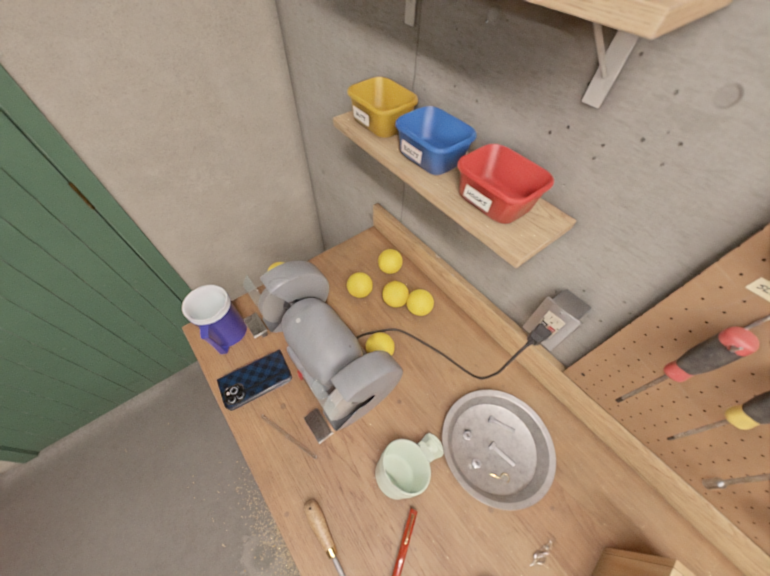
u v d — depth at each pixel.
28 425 1.356
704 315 0.412
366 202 1.063
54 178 0.861
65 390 1.349
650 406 0.548
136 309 1.290
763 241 0.334
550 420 0.722
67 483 1.433
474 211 0.519
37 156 0.812
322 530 0.591
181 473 1.455
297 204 1.424
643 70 0.360
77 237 0.990
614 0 0.249
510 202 0.450
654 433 0.570
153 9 0.761
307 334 0.639
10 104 0.719
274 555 1.293
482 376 0.778
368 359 0.576
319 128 1.063
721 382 0.437
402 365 0.794
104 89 0.803
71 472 1.457
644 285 0.479
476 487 0.644
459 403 0.713
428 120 0.605
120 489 1.420
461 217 0.516
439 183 0.559
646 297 0.485
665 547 0.596
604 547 0.596
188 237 1.214
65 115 0.792
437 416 0.727
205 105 0.957
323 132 1.055
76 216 0.950
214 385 0.767
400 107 0.588
